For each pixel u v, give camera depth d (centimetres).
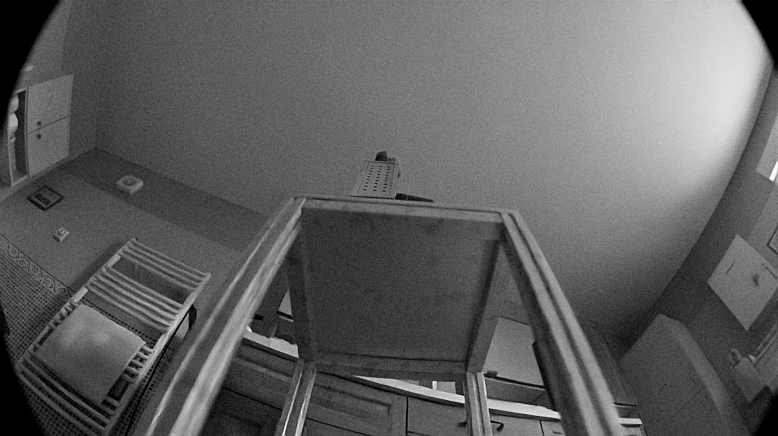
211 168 230.1
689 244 244.1
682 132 201.4
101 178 194.7
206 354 29.9
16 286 97.1
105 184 192.1
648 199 228.0
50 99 132.3
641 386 211.2
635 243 245.7
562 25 178.9
